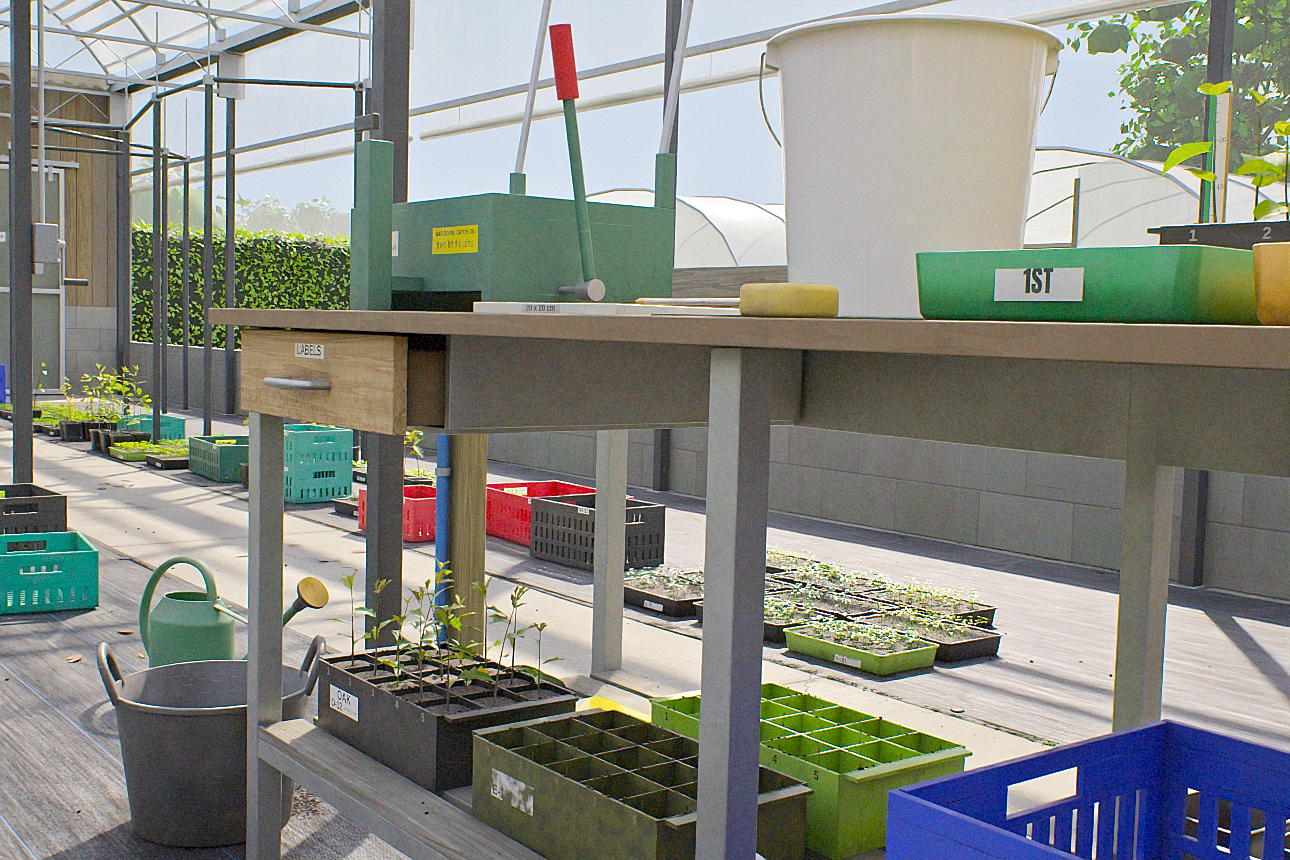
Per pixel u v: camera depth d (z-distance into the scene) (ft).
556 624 13.049
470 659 6.466
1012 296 3.159
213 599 10.047
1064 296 3.054
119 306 46.814
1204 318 2.885
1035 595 15.163
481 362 5.582
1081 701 10.789
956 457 18.898
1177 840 4.472
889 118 4.065
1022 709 10.504
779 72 4.415
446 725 5.870
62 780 8.327
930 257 3.332
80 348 46.568
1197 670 11.913
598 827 4.933
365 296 6.197
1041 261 3.096
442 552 9.204
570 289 5.985
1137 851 4.470
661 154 6.376
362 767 6.169
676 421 6.212
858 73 4.085
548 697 6.180
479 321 4.709
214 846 7.348
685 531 19.207
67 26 45.199
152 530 18.024
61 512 15.723
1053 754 4.121
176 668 8.067
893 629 11.937
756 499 3.991
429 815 5.593
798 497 21.358
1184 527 15.950
